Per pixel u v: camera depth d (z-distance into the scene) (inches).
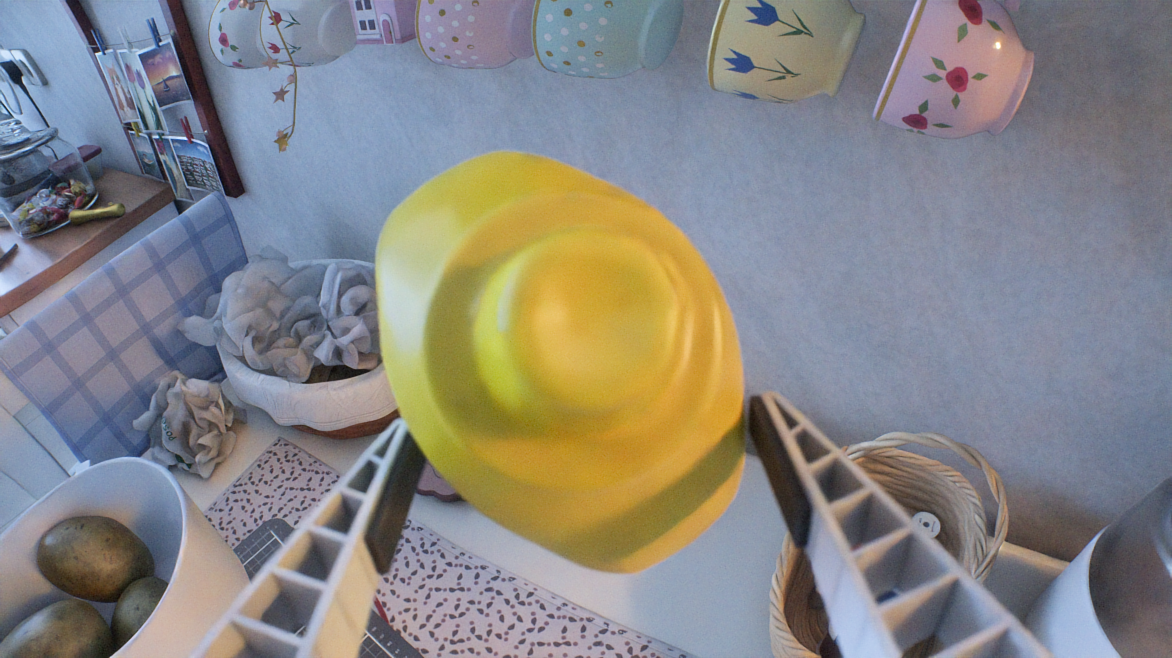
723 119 16.83
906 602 2.51
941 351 17.45
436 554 20.70
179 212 41.96
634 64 12.95
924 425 19.39
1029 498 18.51
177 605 13.23
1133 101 10.59
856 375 19.75
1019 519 19.26
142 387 27.52
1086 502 17.19
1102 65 10.55
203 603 14.29
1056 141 12.11
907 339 17.89
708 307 3.26
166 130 32.96
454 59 14.52
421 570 20.25
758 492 21.73
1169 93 10.16
